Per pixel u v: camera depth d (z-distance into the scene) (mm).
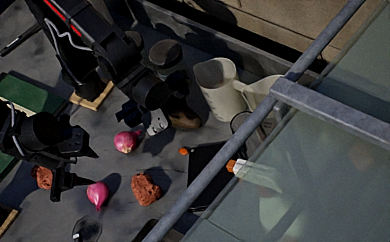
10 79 2205
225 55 2039
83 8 1745
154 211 1866
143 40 2182
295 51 1973
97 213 1905
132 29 2217
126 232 1854
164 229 1008
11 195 2003
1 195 2012
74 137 1659
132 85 1750
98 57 1757
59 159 1668
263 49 2064
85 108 2100
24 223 1945
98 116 2073
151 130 1817
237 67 2042
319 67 1956
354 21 1739
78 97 2114
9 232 1942
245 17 2008
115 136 1974
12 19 2369
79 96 2111
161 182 1906
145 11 2149
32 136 1602
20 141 1624
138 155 1969
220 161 1041
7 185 2024
